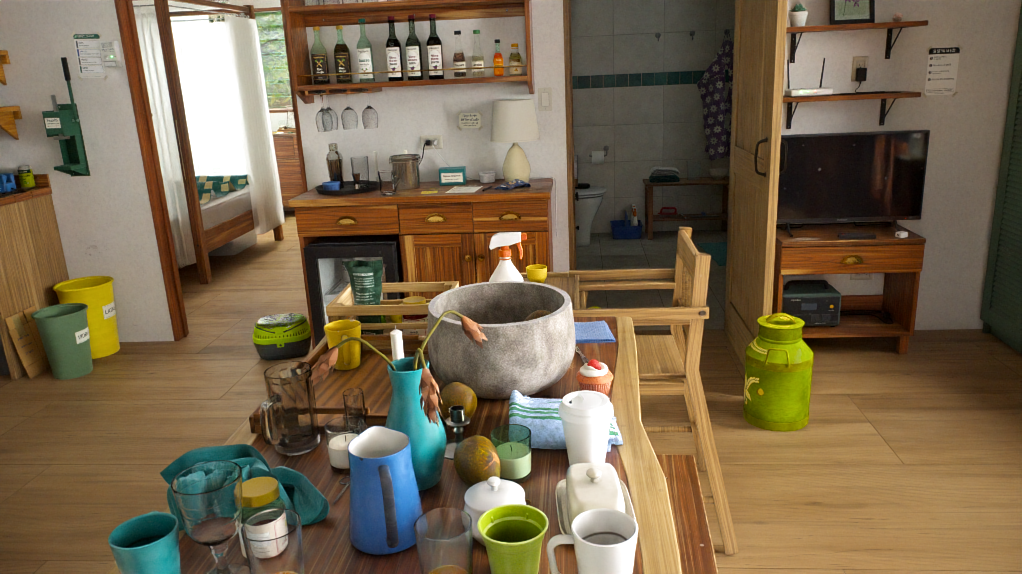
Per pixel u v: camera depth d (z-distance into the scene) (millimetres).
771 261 3151
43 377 3927
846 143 3591
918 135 3556
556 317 1556
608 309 2138
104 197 4177
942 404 3179
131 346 4330
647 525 1151
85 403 3582
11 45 3984
